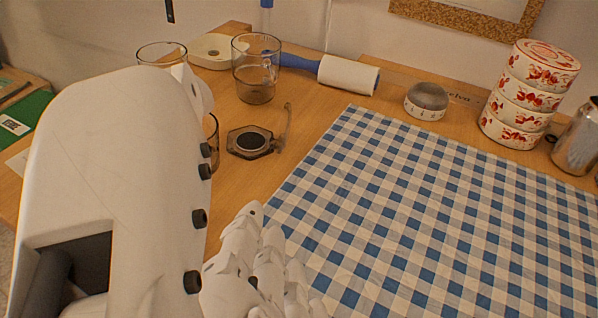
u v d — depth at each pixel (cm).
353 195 41.4
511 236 38.4
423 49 68.3
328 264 33.9
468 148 50.5
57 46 121.1
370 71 57.1
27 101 123.8
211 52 66.9
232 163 44.3
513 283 33.7
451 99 62.2
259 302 8.4
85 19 105.6
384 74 67.2
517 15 56.5
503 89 49.8
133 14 95.6
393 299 31.7
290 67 62.1
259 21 80.3
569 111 62.5
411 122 55.3
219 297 7.7
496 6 57.2
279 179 42.9
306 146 48.3
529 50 46.0
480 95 64.7
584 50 55.4
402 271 34.0
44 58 129.9
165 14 90.8
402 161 47.2
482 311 31.2
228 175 42.6
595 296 32.7
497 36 60.1
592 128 43.2
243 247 12.1
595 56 55.0
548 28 56.2
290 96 58.1
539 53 45.6
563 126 59.2
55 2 107.1
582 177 48.5
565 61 44.8
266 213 38.0
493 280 33.8
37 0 110.7
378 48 72.2
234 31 77.3
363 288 32.3
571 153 46.7
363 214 39.3
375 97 60.3
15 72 139.7
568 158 47.3
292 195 40.3
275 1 75.6
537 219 40.9
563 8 53.3
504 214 41.1
